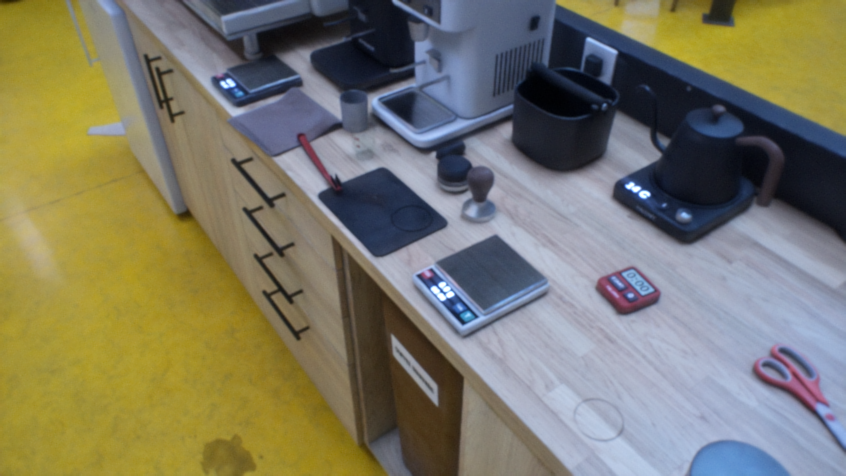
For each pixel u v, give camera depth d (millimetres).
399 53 1468
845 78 3402
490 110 1339
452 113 1326
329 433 1878
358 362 1496
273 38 1684
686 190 1116
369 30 1451
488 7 1184
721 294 1010
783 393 876
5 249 2463
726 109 1197
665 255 1076
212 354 2090
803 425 840
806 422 843
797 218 1143
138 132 2480
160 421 1910
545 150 1228
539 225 1133
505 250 1045
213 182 1922
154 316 2211
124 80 2271
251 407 1943
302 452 1834
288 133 1344
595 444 821
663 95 1299
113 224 2567
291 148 1305
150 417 1920
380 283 1072
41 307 2244
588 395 875
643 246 1092
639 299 980
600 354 926
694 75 1257
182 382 2011
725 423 842
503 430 954
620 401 868
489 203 1148
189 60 1596
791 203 1164
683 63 1294
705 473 653
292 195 1344
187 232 2529
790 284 1025
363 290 1360
